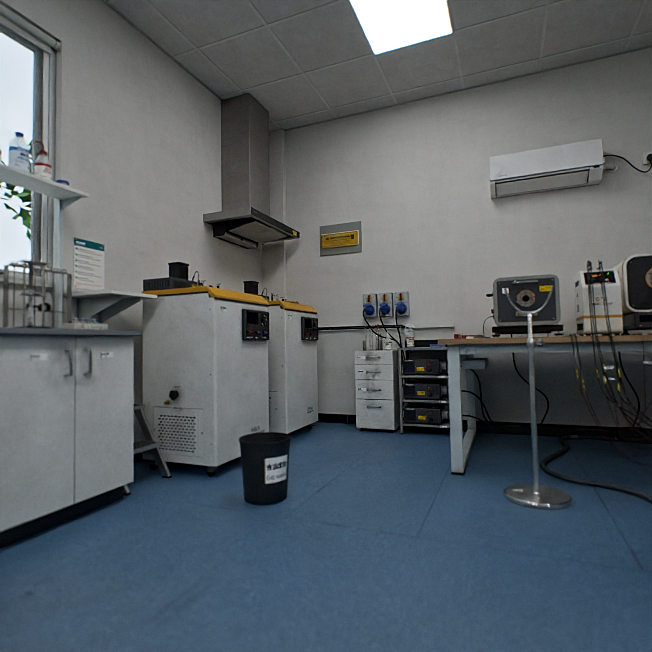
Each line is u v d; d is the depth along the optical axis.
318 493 2.256
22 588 1.411
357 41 3.262
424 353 3.962
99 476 2.032
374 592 1.350
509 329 2.570
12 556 1.631
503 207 3.751
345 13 2.983
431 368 3.608
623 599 1.290
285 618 1.230
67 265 2.538
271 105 4.111
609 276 2.405
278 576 1.454
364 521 1.890
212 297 2.566
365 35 3.178
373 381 3.785
